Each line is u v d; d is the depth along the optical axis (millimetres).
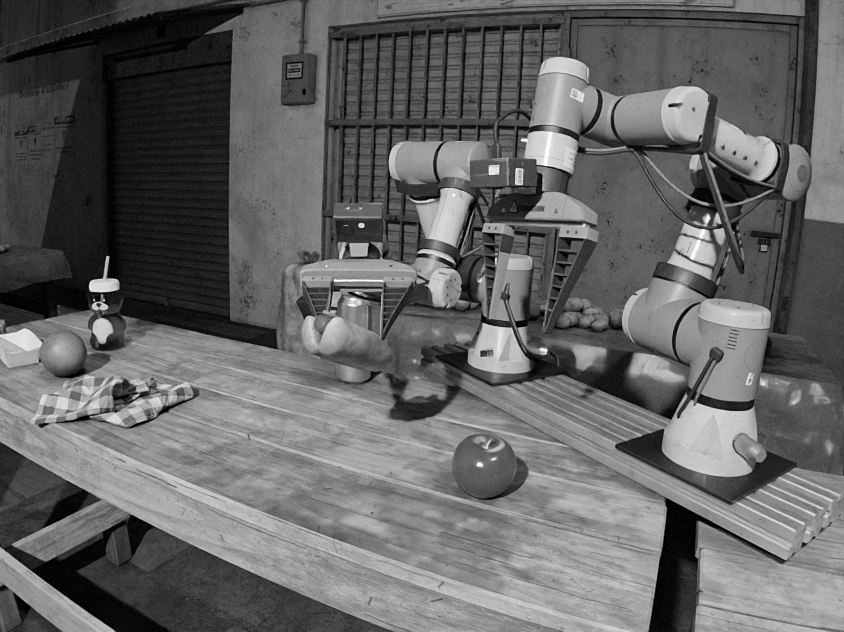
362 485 718
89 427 817
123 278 5344
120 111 4993
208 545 721
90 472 819
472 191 905
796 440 1618
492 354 1041
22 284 3074
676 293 762
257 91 4153
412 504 680
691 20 2871
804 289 2843
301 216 4182
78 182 5295
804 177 663
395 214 4013
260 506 653
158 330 1376
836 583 559
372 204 780
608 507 685
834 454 1554
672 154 3079
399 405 992
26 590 1054
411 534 618
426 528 631
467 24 3399
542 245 3616
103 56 4863
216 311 4841
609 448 786
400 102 3850
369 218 764
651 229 3210
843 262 2725
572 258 3443
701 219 766
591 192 3320
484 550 594
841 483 796
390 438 862
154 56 4572
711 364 667
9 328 1317
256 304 4525
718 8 2762
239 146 4318
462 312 2305
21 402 880
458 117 3552
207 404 941
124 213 5194
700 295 757
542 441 877
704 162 594
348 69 3958
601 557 584
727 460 663
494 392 1014
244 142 4290
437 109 3734
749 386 662
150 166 4928
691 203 780
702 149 584
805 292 2843
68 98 5175
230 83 4359
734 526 620
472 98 3618
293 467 752
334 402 987
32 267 3133
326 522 631
